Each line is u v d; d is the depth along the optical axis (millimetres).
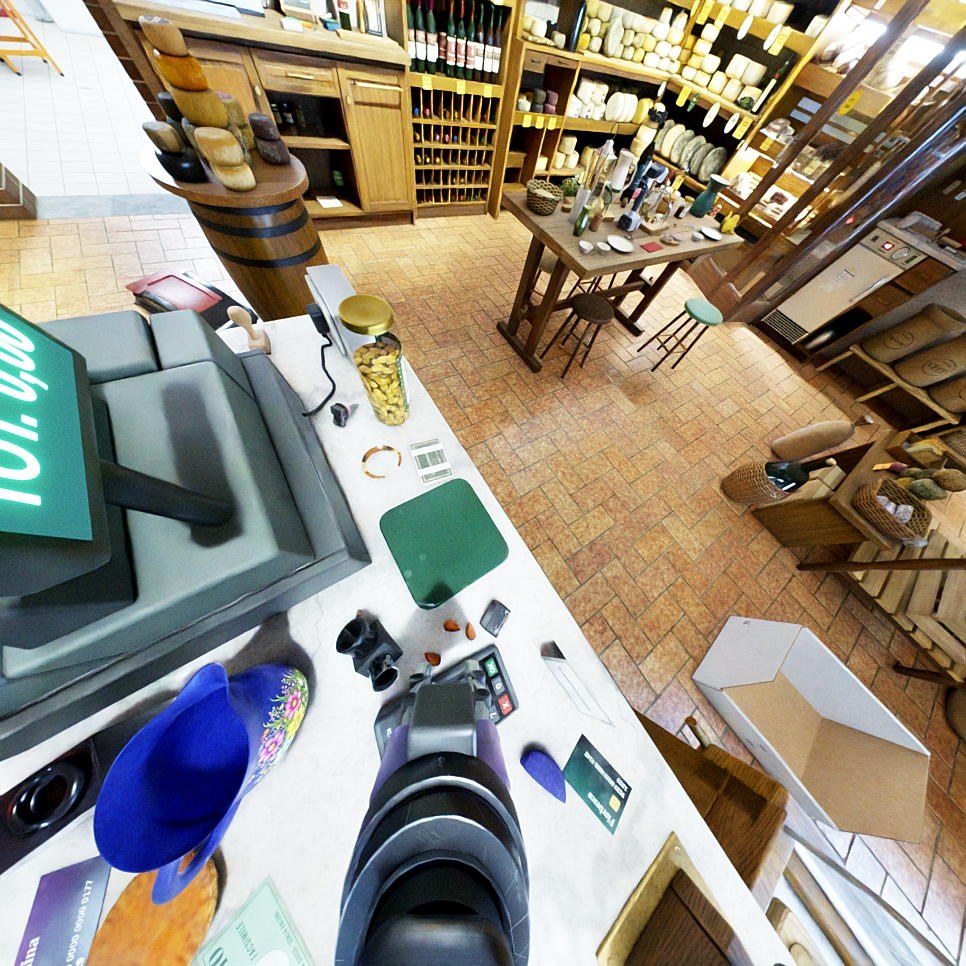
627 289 2046
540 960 239
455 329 1963
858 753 1072
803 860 366
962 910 1022
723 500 1703
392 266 2158
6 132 2034
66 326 225
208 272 1772
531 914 249
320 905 231
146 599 163
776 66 2325
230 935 216
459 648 330
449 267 2294
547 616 364
